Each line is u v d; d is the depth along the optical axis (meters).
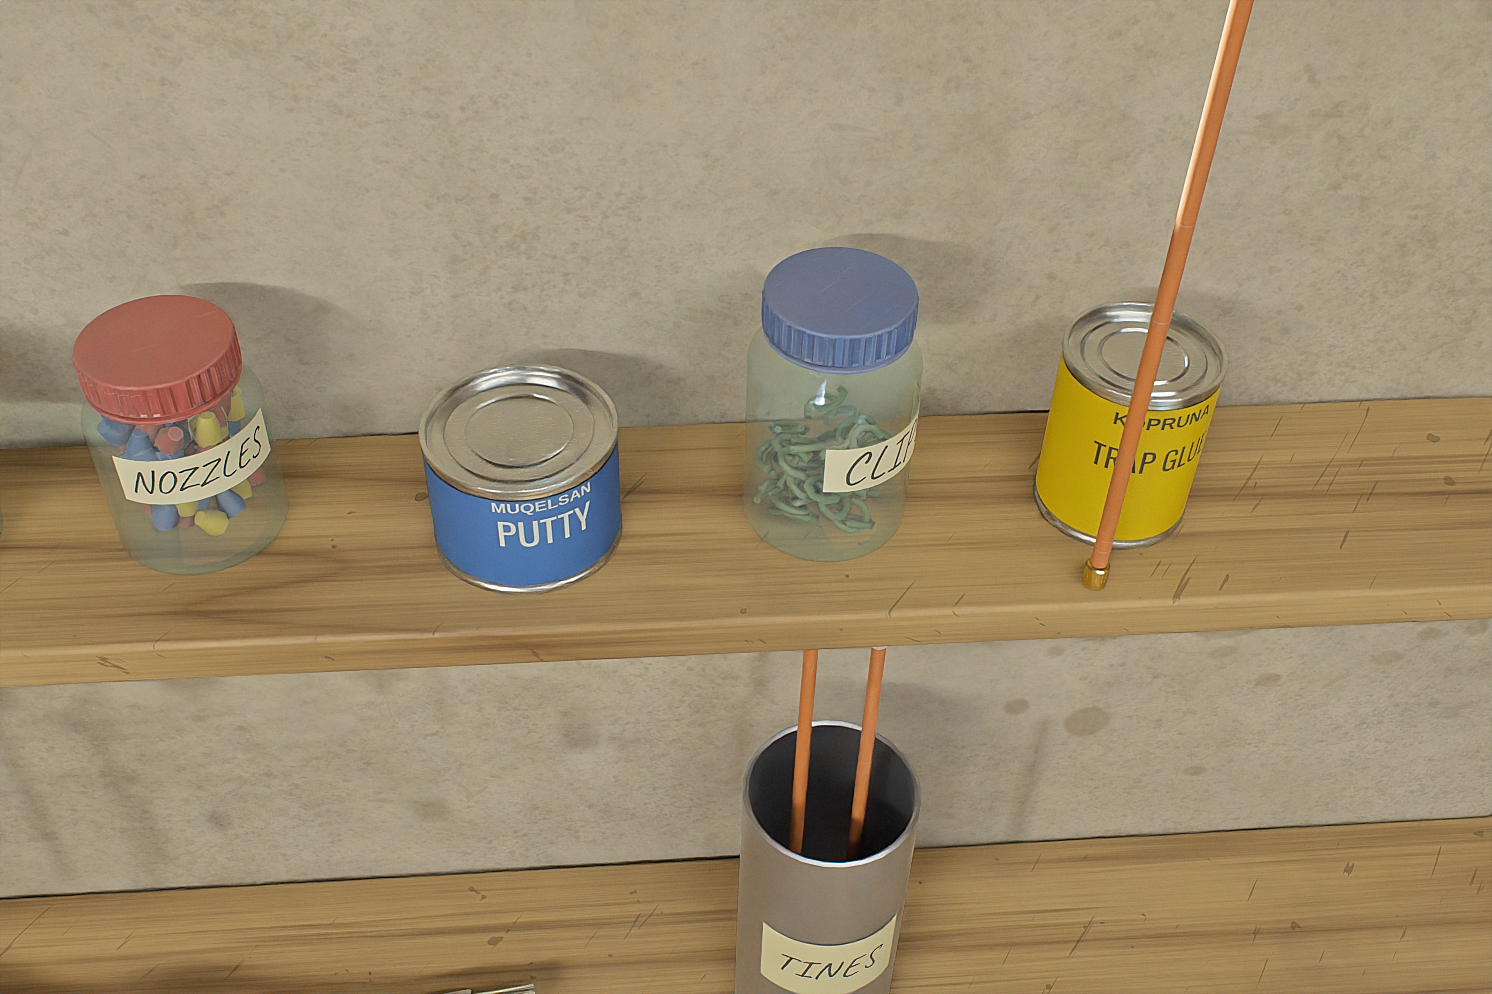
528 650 0.650
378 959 0.932
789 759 0.827
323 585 0.657
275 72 0.606
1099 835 1.013
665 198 0.660
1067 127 0.653
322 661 0.644
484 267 0.676
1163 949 0.948
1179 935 0.956
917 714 0.914
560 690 0.873
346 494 0.698
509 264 0.676
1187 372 0.645
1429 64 0.647
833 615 0.652
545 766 0.920
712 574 0.667
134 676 0.641
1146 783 0.977
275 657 0.640
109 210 0.643
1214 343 0.656
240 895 0.961
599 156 0.643
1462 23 0.635
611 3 0.597
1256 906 0.972
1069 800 0.984
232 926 0.946
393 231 0.660
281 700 0.859
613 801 0.948
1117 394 0.629
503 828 0.958
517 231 0.665
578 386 0.669
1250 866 0.993
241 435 0.626
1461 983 0.936
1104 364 0.647
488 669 0.856
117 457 0.612
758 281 0.693
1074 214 0.683
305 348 0.698
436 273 0.676
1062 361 0.655
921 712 0.913
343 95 0.615
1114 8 0.618
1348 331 0.741
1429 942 0.956
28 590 0.651
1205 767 0.970
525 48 0.607
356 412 0.725
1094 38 0.626
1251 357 0.747
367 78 0.611
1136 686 0.911
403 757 0.902
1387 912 0.971
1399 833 1.014
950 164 0.660
